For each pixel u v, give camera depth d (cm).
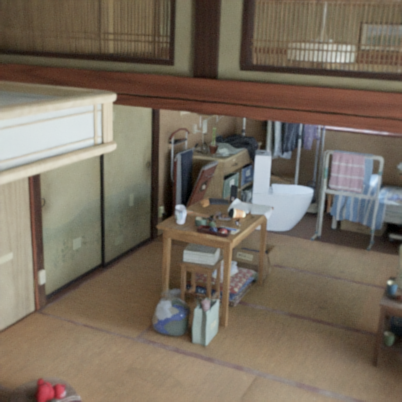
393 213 624.0
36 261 425.4
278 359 383.2
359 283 504.7
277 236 613.1
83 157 108.4
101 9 242.0
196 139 649.8
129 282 489.8
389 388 356.2
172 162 573.5
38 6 254.9
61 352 381.7
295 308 455.0
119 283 487.2
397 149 677.3
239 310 448.1
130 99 240.9
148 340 400.0
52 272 454.6
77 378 354.4
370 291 490.0
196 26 220.9
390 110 197.6
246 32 214.3
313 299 471.5
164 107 235.1
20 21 260.5
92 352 383.1
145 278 498.6
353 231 637.6
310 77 209.2
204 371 366.6
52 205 441.4
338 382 360.4
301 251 573.8
